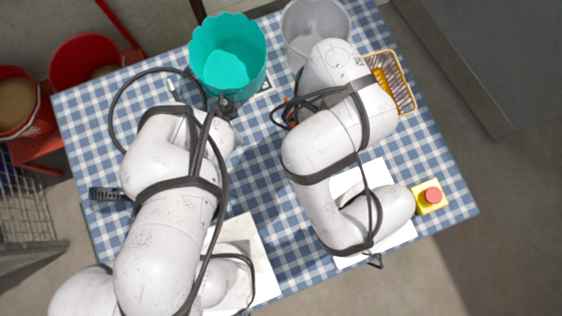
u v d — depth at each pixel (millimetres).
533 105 1398
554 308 1612
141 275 328
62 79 1303
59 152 1744
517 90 1432
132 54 1502
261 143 925
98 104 944
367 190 534
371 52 971
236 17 871
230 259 765
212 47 953
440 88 1805
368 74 490
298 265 870
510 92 1471
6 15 1130
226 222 875
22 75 1306
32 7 1143
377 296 1623
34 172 1726
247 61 961
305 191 504
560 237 1670
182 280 346
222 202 415
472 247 1662
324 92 488
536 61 1279
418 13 1725
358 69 489
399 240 867
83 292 394
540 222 1683
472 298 1621
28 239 1668
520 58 1335
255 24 858
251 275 772
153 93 949
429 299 1621
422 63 1829
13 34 1215
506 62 1406
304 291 1628
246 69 957
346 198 811
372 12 992
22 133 1277
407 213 606
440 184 905
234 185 905
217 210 477
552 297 1620
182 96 948
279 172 911
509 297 1621
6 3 1088
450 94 1799
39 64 1412
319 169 482
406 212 605
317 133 476
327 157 477
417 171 912
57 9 1192
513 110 1510
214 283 586
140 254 337
